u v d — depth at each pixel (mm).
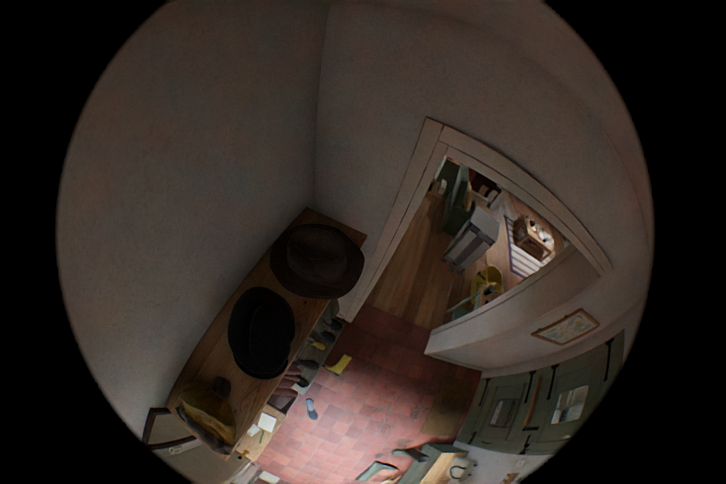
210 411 235
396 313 2189
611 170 140
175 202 251
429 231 3074
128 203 147
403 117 451
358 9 246
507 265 2876
